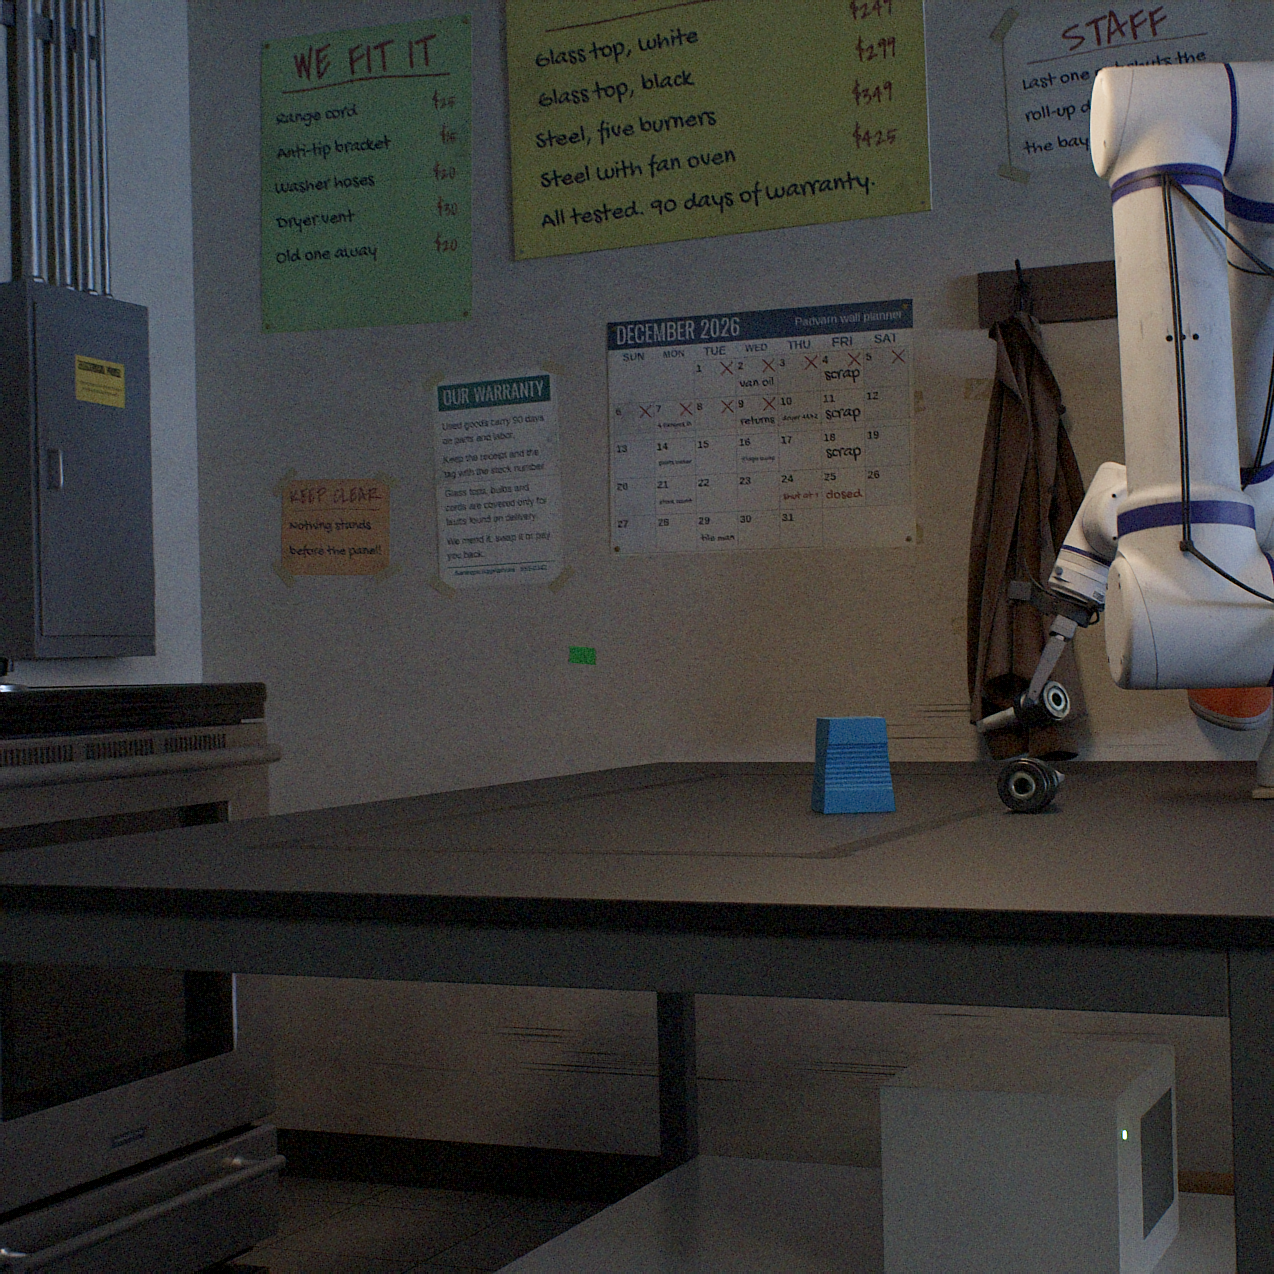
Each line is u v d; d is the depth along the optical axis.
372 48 4.478
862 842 2.050
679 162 4.203
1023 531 3.793
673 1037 3.609
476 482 4.385
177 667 4.568
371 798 4.484
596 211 4.273
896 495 4.036
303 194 4.545
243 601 4.607
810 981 1.572
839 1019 4.083
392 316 4.461
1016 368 3.836
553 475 4.316
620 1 4.252
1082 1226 2.749
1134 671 2.488
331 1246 4.006
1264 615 2.457
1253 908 1.474
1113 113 2.567
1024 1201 2.780
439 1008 4.422
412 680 4.445
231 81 4.617
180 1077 3.142
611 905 1.625
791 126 4.112
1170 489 2.497
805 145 4.101
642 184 4.234
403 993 4.455
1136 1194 2.825
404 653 4.453
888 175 4.037
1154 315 2.538
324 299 4.525
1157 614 2.464
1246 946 1.446
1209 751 3.812
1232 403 2.539
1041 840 2.026
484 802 2.757
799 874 1.772
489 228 4.373
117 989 3.412
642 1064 4.244
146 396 4.316
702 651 4.192
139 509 4.283
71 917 1.843
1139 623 2.465
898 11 4.028
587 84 4.281
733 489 4.164
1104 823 2.200
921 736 4.019
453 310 4.404
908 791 2.767
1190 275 2.533
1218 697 3.691
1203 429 2.507
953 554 3.994
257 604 4.593
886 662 4.045
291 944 1.753
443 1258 3.907
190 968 1.793
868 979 1.554
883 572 4.047
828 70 4.083
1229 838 1.999
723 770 3.369
